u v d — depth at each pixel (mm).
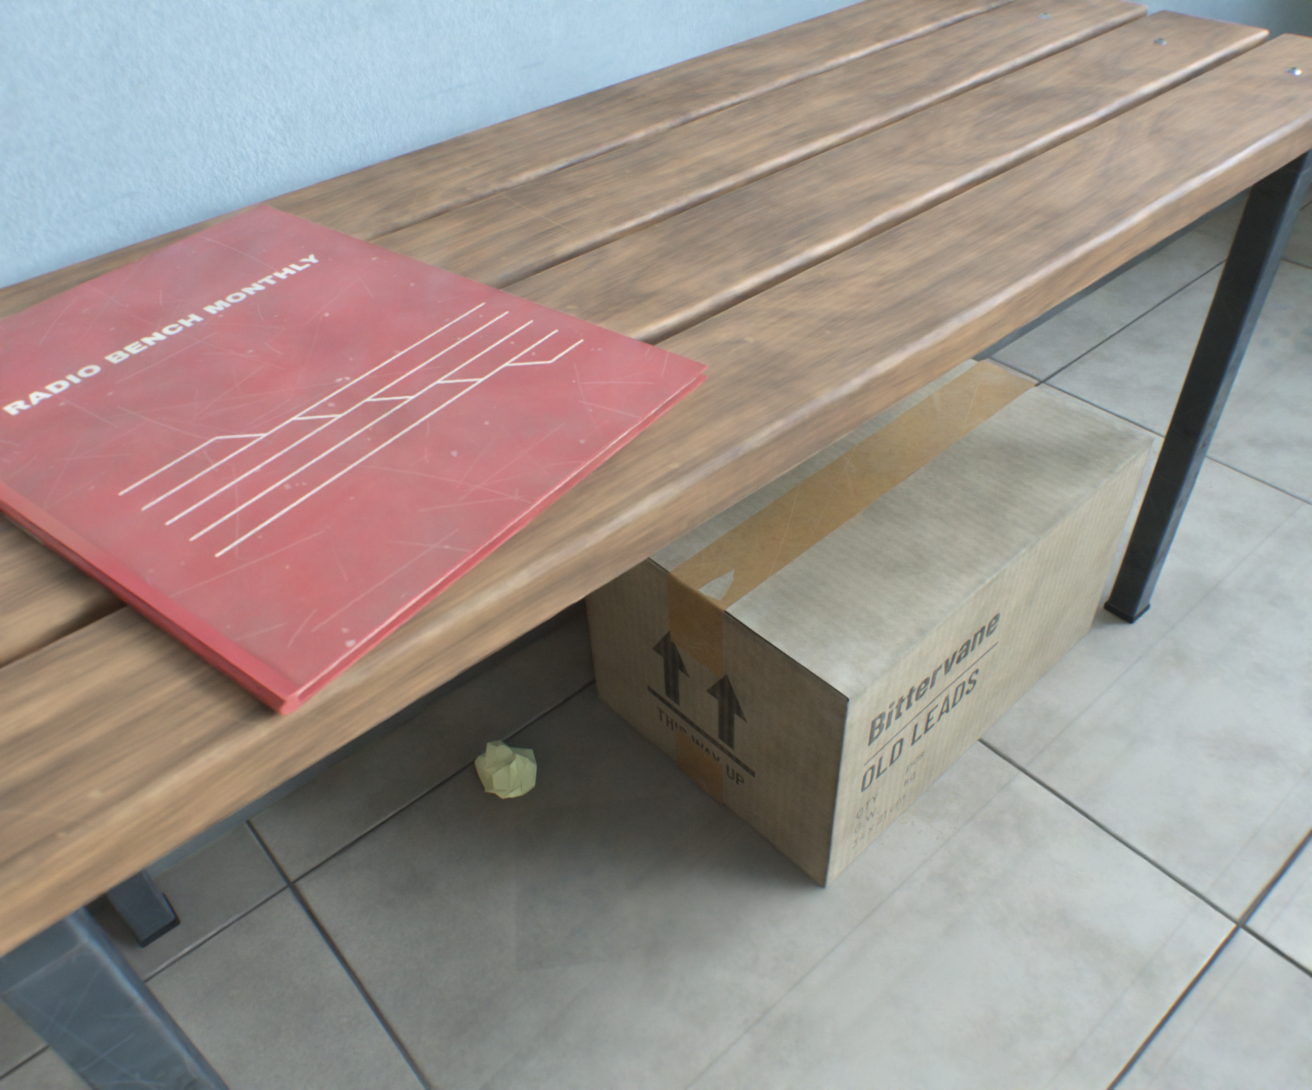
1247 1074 624
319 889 740
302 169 581
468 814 781
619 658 787
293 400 393
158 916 708
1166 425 1102
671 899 723
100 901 728
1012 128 575
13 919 260
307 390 397
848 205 512
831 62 670
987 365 826
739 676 664
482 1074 642
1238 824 748
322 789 804
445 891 735
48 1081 650
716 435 375
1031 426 767
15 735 286
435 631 311
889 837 752
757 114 605
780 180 537
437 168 567
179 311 447
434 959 698
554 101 667
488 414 381
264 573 322
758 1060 642
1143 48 663
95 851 267
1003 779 784
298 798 799
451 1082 640
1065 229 483
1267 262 671
